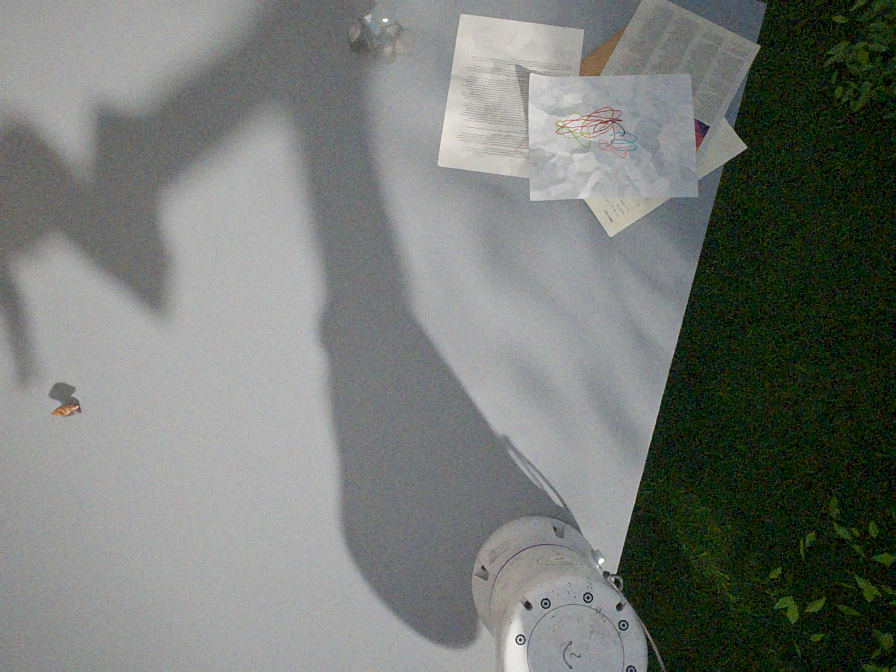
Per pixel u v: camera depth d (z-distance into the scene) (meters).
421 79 1.023
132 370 0.960
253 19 1.040
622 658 0.631
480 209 0.992
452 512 0.928
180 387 0.956
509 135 1.007
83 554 0.923
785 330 1.713
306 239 0.987
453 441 0.942
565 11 1.038
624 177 0.993
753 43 1.026
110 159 1.008
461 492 0.932
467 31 1.034
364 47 1.032
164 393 0.955
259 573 0.918
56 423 0.950
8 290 0.979
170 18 1.041
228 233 0.989
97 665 0.902
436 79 1.023
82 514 0.931
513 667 0.631
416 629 0.906
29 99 1.022
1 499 0.935
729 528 1.636
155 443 0.945
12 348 0.966
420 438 0.943
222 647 0.904
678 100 1.009
